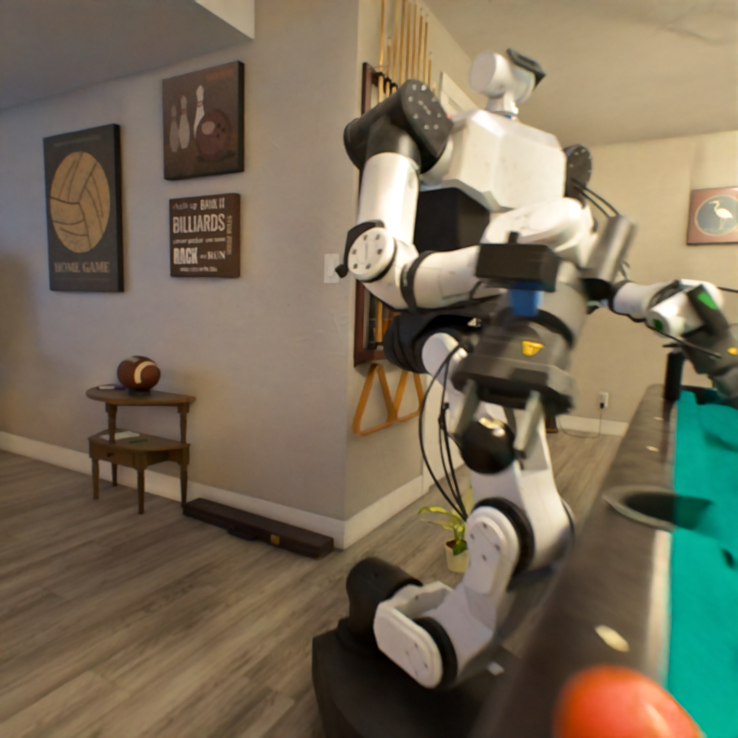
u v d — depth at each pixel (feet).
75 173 9.308
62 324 10.100
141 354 9.065
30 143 10.071
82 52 7.900
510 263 1.587
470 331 3.390
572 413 15.308
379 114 2.838
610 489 2.161
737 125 12.599
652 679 1.026
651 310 3.402
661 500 2.089
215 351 8.208
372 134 2.828
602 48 9.137
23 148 10.195
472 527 3.181
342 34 6.649
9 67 8.534
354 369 7.181
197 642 5.227
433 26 8.295
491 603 3.131
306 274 7.239
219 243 7.797
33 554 6.903
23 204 10.366
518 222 2.011
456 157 2.983
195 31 7.150
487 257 1.629
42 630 5.351
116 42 7.548
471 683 3.969
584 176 3.691
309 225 7.144
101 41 7.538
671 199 13.667
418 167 2.804
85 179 9.190
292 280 7.364
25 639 5.207
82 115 9.256
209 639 5.279
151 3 6.527
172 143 8.083
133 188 8.789
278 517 7.813
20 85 9.241
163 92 8.078
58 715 4.283
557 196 3.296
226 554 7.052
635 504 2.079
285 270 7.409
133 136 8.676
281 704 4.460
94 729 4.154
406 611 4.023
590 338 14.895
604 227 1.937
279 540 7.291
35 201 10.164
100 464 9.829
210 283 8.132
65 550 7.034
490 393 1.830
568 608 1.273
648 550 1.585
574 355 15.142
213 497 8.447
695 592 1.352
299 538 7.163
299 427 7.532
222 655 5.048
